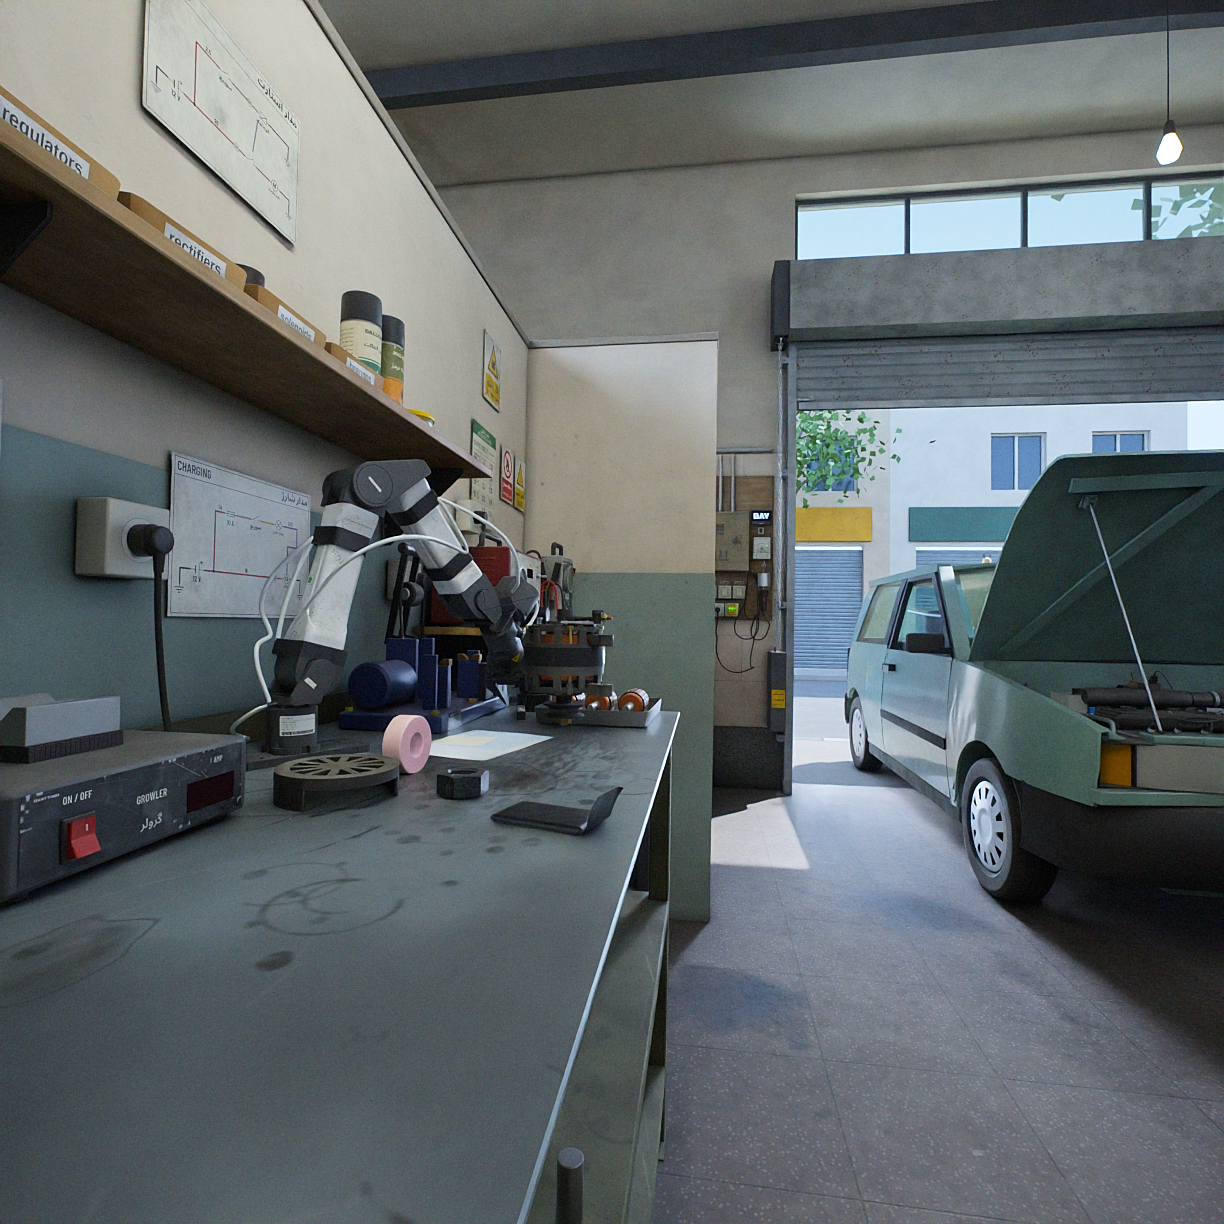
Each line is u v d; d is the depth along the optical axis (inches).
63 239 21.72
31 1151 8.84
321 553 35.07
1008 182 165.63
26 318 25.88
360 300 41.87
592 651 41.30
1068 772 82.26
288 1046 11.12
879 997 74.25
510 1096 10.04
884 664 159.49
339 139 47.49
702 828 93.38
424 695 45.18
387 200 54.73
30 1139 9.05
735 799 159.27
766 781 169.60
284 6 41.15
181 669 33.83
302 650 33.28
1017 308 152.04
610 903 17.15
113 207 20.58
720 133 164.09
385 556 55.48
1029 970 80.52
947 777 120.58
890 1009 71.92
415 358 60.62
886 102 153.26
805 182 171.61
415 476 37.59
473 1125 9.44
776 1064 62.61
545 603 77.84
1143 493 95.05
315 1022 11.80
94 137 28.61
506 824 23.74
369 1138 9.17
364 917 16.04
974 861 108.17
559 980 13.37
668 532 94.93
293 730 33.08
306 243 43.84
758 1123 55.09
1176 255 147.35
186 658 34.15
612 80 138.98
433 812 25.04
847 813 148.28
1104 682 114.47
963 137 163.76
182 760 21.15
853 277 157.54
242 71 37.15
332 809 25.14
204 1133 9.21
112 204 20.54
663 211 176.94
